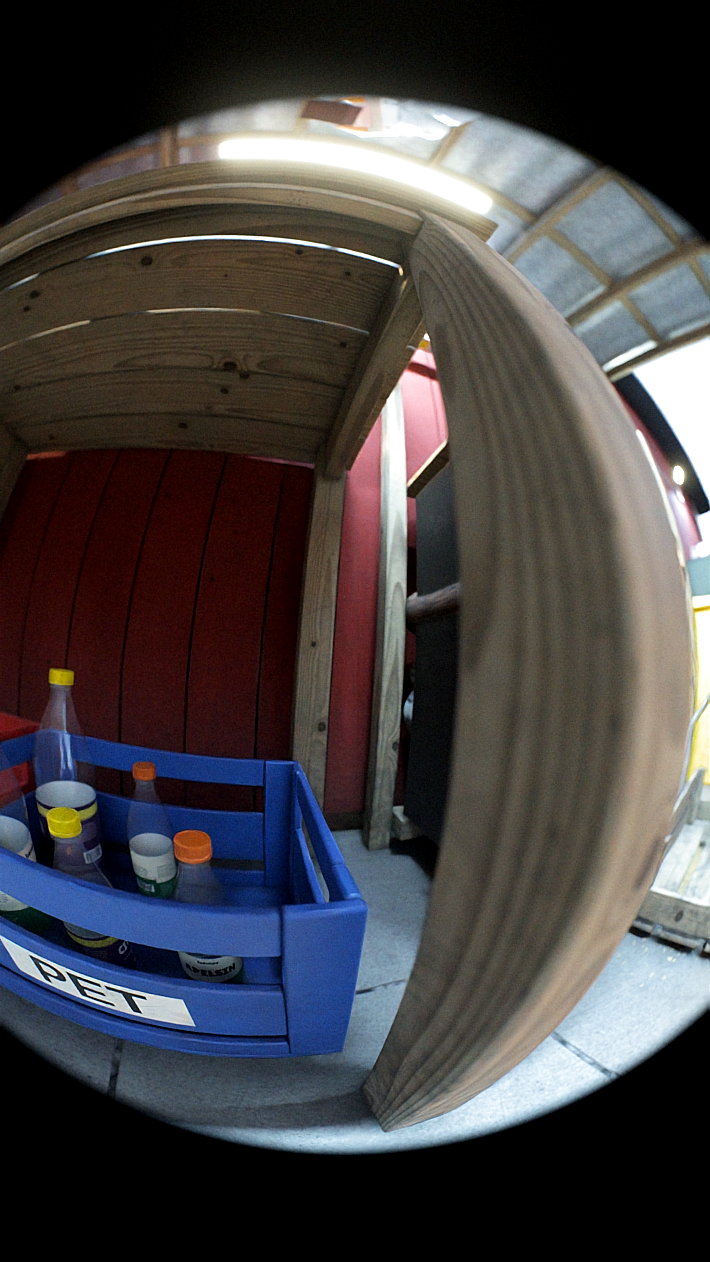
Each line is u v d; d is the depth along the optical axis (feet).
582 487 0.165
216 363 1.176
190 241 0.444
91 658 1.597
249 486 2.047
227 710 1.820
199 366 1.176
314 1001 0.325
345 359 1.201
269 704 1.899
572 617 0.177
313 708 1.676
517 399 0.220
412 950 0.785
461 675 0.301
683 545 5.431
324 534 1.831
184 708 1.753
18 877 0.214
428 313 0.389
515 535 0.238
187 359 1.111
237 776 1.223
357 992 0.565
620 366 3.363
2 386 0.716
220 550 1.937
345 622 2.110
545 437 0.194
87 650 1.594
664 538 0.174
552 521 0.196
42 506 1.552
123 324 0.765
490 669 0.259
